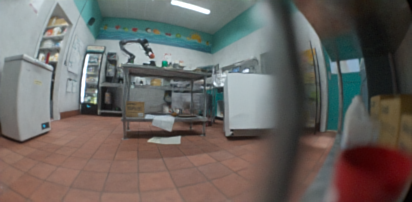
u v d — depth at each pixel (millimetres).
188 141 1489
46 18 697
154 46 4048
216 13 3630
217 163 917
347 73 1165
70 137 936
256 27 2966
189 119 1679
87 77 2819
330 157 344
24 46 427
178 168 816
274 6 74
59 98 1542
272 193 69
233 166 853
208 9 3443
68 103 1934
